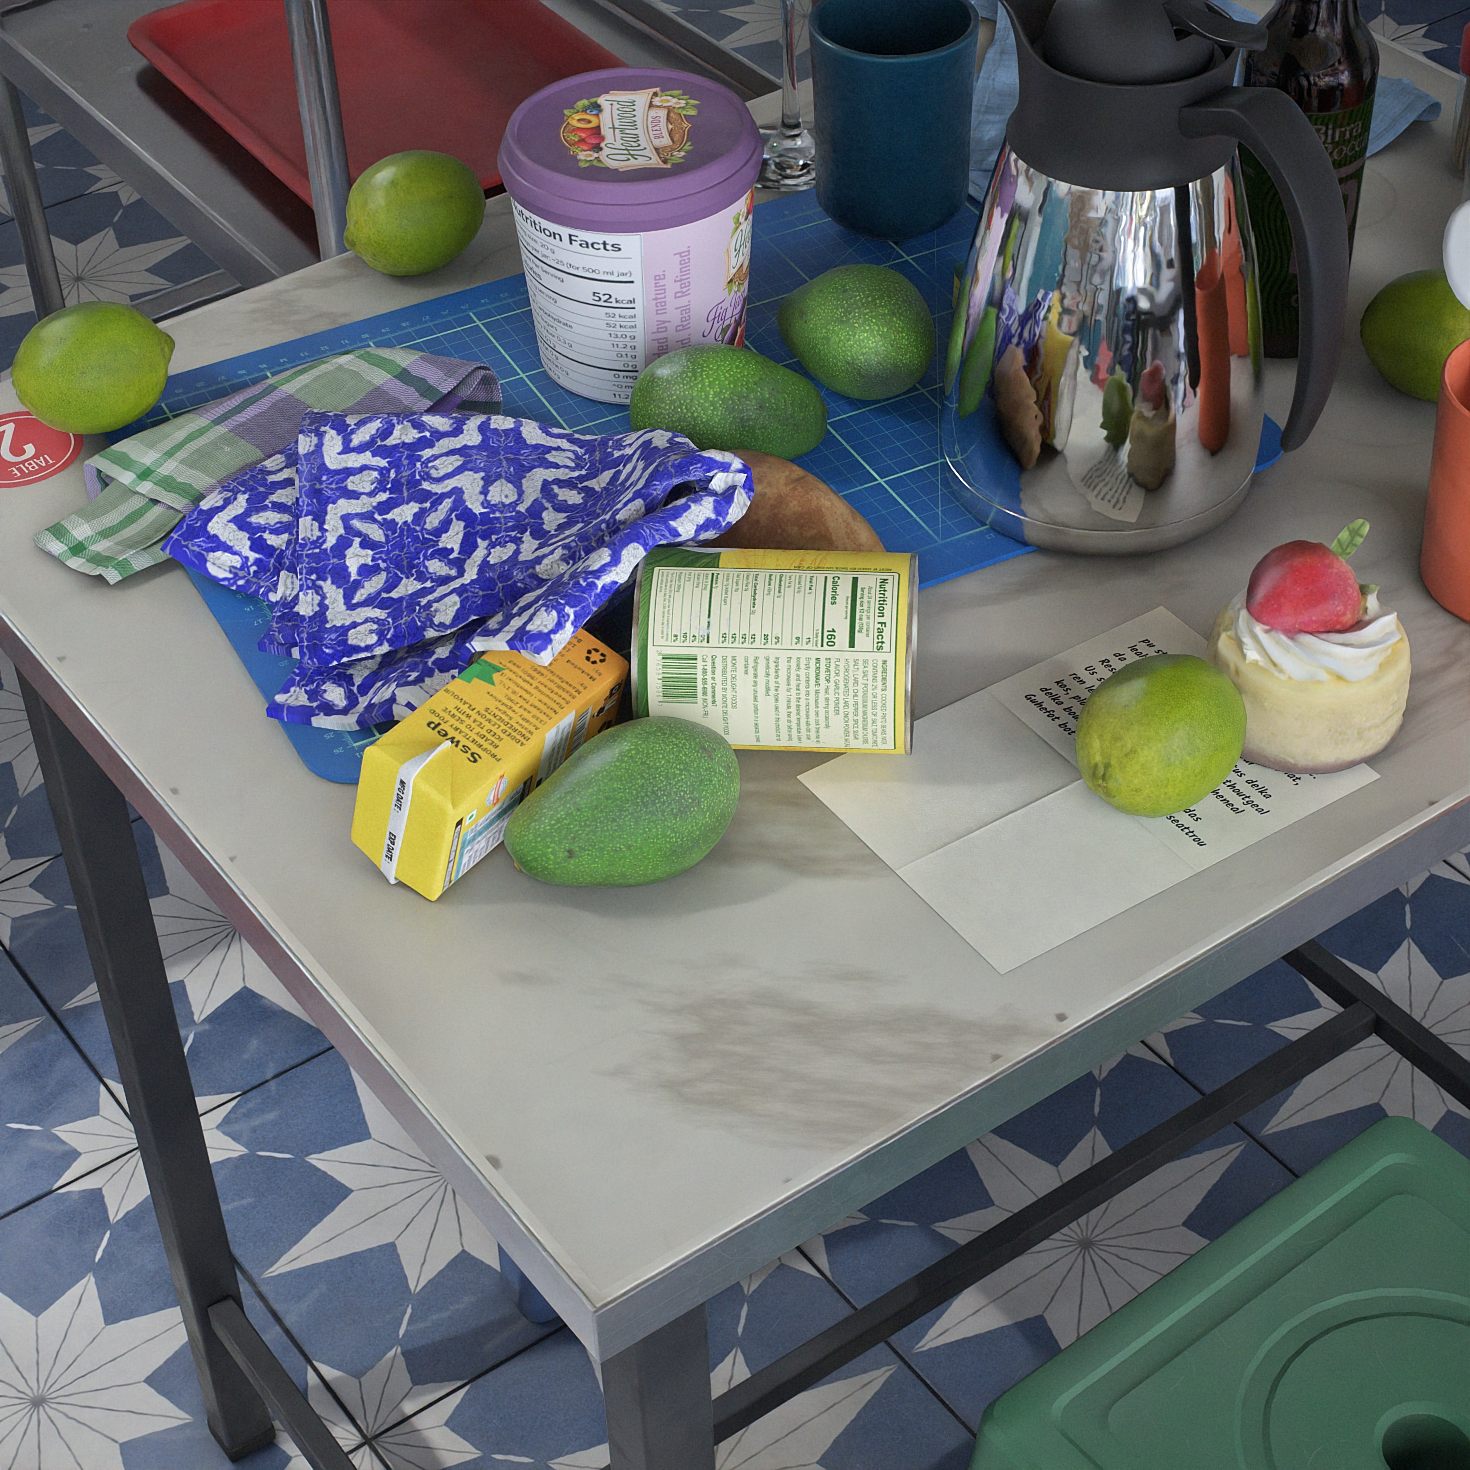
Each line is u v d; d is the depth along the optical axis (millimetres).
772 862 1010
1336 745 1026
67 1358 1757
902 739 1017
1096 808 1026
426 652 1075
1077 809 1026
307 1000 987
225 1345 1597
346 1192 1852
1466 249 1069
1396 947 1995
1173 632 1102
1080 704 1071
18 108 2189
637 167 1164
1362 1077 1902
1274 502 1166
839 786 1039
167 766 1060
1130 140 1033
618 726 987
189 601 1137
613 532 1054
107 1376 1746
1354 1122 1872
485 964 975
